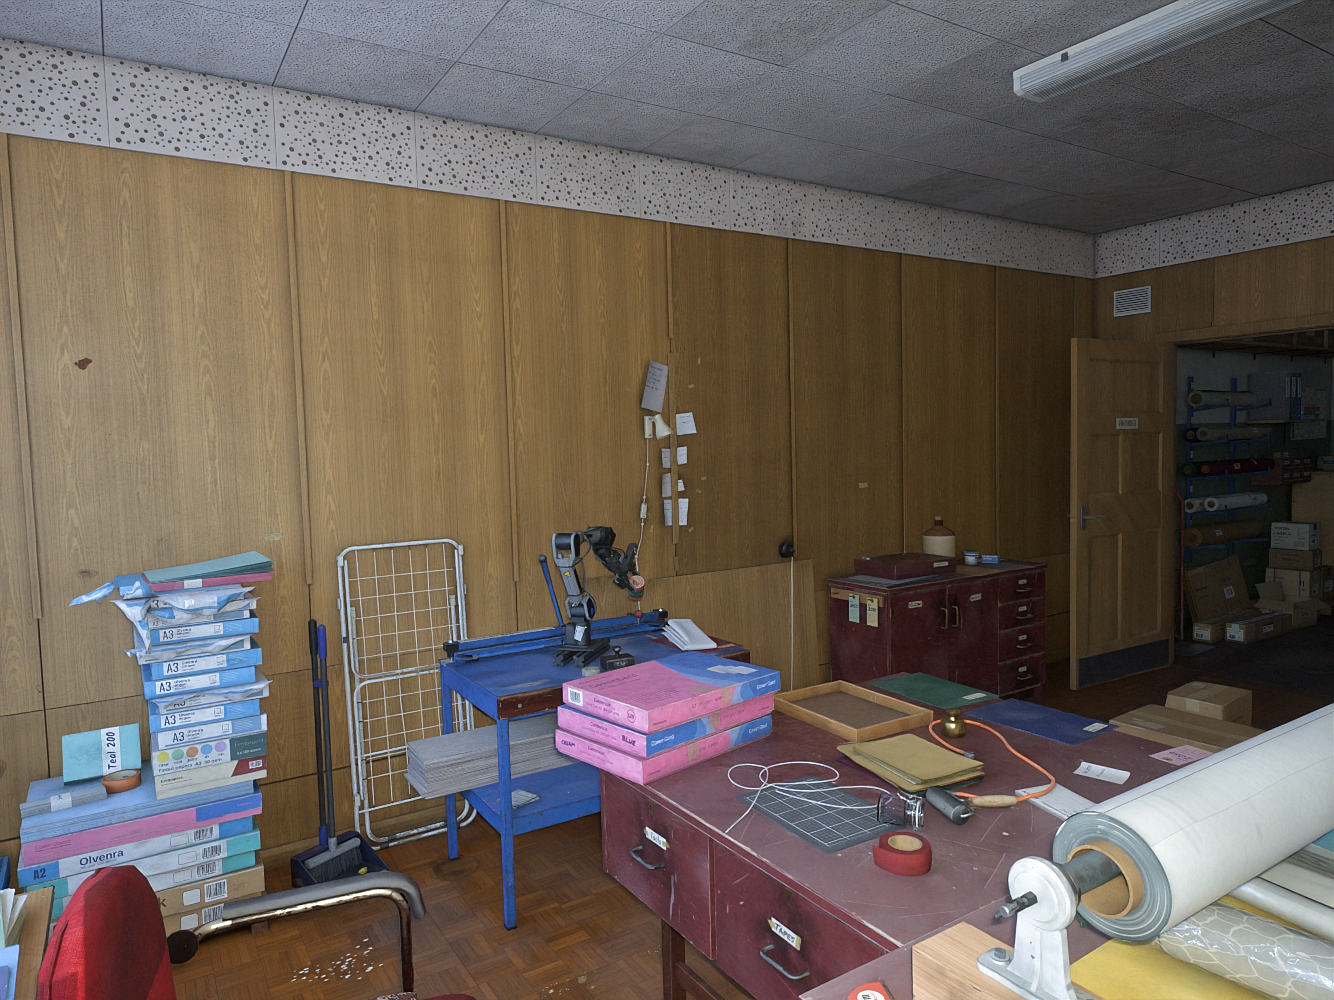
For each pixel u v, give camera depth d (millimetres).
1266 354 7102
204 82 2945
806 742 2154
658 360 3972
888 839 1540
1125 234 5563
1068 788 1835
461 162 3431
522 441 3629
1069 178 4445
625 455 3898
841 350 4577
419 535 3412
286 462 3140
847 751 2026
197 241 2962
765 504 4342
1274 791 1154
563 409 3725
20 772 2755
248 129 3022
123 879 1225
